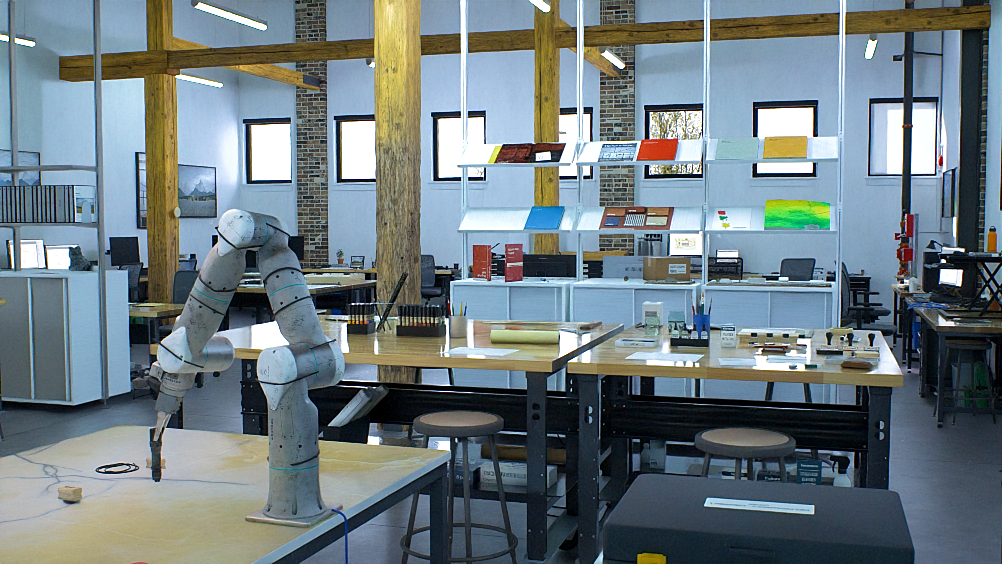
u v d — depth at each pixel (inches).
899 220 565.37
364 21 651.91
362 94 655.27
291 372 99.07
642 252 582.73
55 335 316.78
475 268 280.90
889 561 53.07
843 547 53.74
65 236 526.54
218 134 659.44
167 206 506.31
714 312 256.30
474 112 633.99
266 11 671.87
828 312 248.99
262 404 203.18
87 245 542.71
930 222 560.70
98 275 324.70
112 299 331.67
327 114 663.30
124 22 567.71
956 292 373.21
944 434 285.99
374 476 118.57
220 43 659.34
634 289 262.07
